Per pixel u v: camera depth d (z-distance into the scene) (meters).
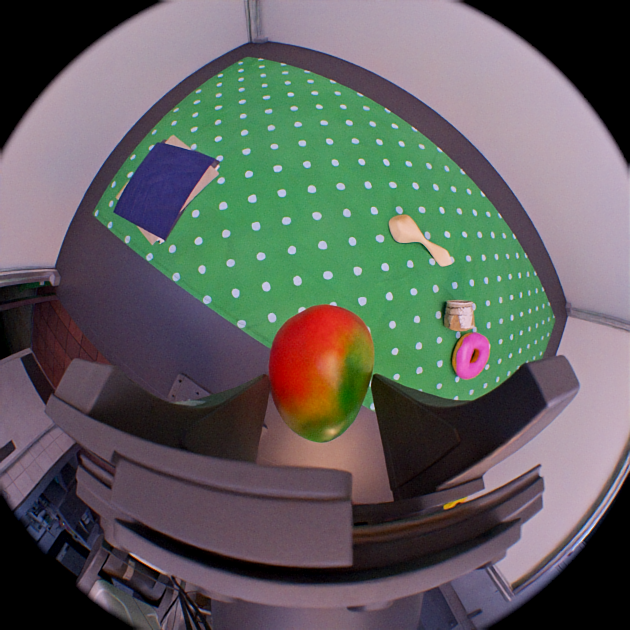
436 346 0.427
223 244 0.364
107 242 0.334
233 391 0.094
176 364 0.386
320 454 0.440
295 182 0.358
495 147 0.315
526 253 0.425
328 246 0.381
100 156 0.264
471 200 0.390
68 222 0.295
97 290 0.346
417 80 0.273
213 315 0.380
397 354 0.421
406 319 0.412
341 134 0.349
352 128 0.348
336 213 0.373
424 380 0.436
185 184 0.334
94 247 0.330
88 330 0.357
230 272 0.372
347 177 0.364
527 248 0.423
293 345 0.134
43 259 0.251
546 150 0.167
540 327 0.465
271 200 0.360
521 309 0.444
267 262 0.376
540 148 0.182
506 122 0.209
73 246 0.318
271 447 0.428
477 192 0.388
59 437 0.806
